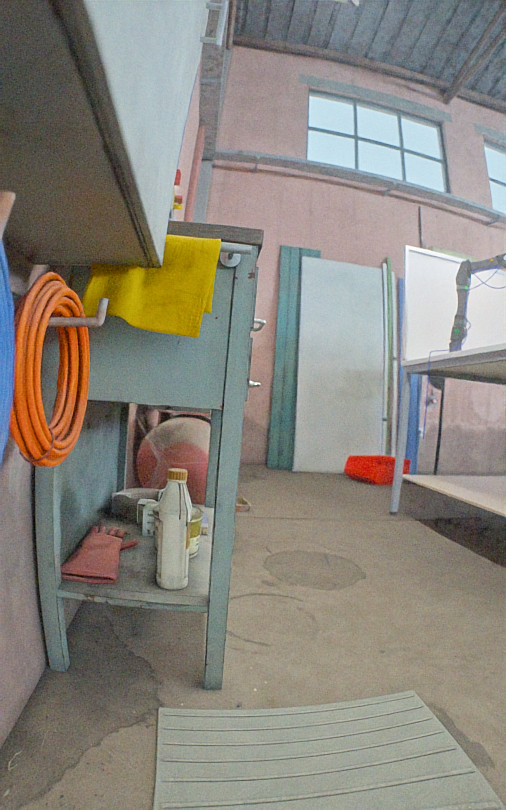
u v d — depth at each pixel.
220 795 0.417
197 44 0.529
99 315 0.486
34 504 0.677
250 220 3.907
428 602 1.126
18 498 0.605
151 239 0.485
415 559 1.525
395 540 1.780
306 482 3.175
